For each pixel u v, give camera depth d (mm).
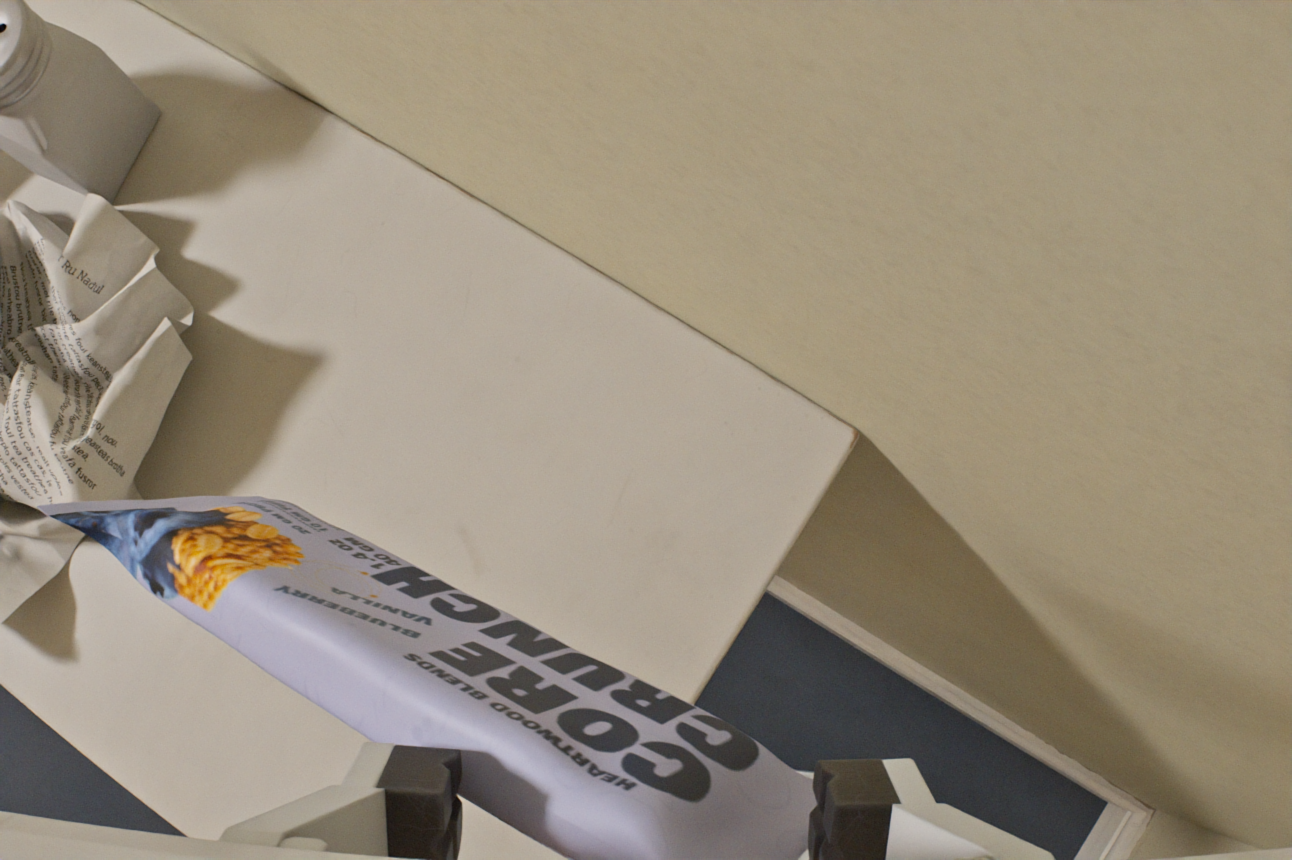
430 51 296
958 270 231
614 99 255
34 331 403
